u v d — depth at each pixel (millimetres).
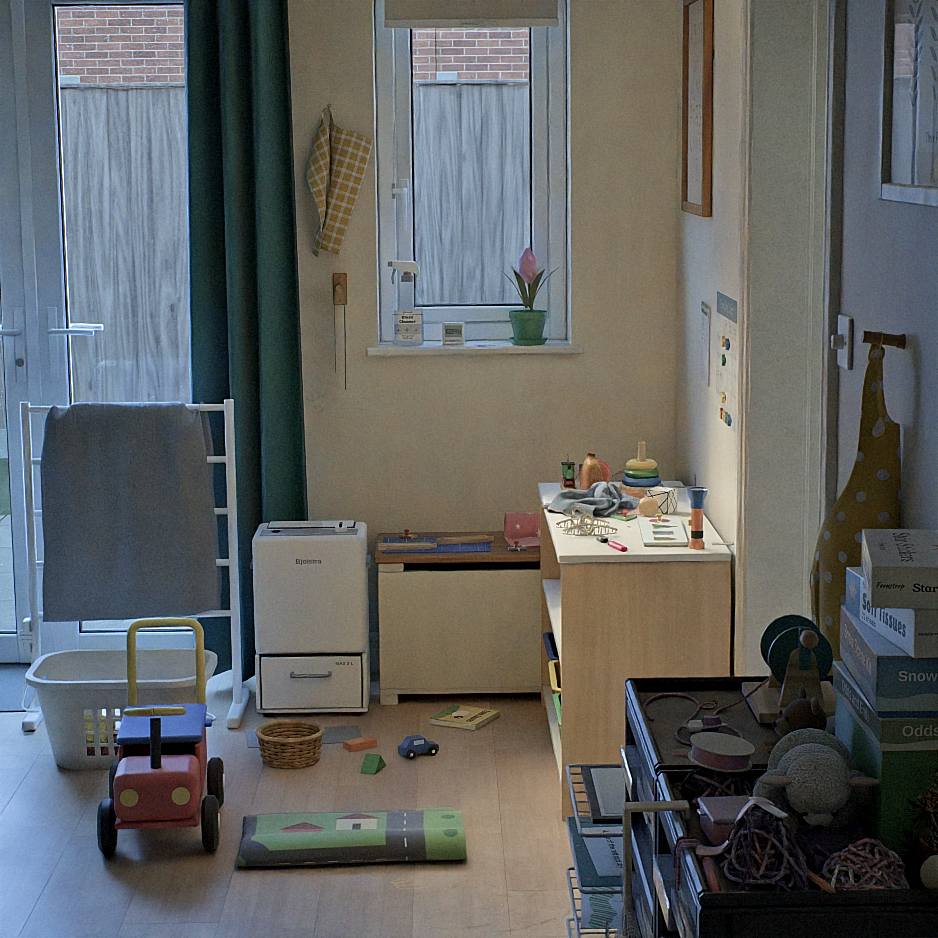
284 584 5350
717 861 2101
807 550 4449
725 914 1971
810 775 2069
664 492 4927
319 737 5001
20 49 5674
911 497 2861
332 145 5605
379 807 4678
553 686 4898
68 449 5303
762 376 4363
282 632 5371
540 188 5823
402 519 5808
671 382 5753
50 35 5678
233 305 5487
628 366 5744
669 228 5681
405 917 4014
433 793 4775
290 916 4026
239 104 5477
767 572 4435
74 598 5381
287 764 4967
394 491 5794
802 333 4349
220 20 5382
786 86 4262
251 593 5680
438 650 5503
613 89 5616
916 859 2062
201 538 5357
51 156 5733
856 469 2913
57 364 5823
